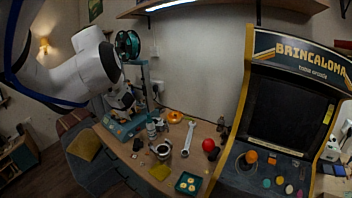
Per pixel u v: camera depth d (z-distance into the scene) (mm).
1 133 581
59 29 1216
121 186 1070
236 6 406
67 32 1354
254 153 224
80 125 1340
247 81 279
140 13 584
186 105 837
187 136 622
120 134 611
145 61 590
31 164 870
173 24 635
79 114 1537
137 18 738
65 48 1426
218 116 719
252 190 214
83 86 179
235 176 256
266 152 269
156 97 969
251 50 199
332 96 132
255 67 231
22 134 886
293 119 227
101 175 889
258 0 292
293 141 232
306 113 199
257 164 256
